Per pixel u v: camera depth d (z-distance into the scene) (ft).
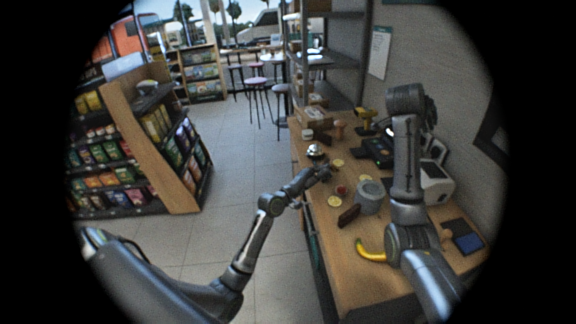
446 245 1.896
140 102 4.560
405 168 1.342
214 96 14.809
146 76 5.612
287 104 10.598
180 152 6.350
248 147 9.444
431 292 0.856
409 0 2.492
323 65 4.343
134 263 0.460
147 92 5.468
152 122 4.556
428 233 1.254
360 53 4.212
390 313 2.312
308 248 4.845
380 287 1.714
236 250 5.286
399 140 1.350
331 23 5.883
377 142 3.363
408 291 1.648
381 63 3.666
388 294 1.654
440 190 2.208
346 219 2.195
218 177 7.806
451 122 2.332
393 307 2.071
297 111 4.394
